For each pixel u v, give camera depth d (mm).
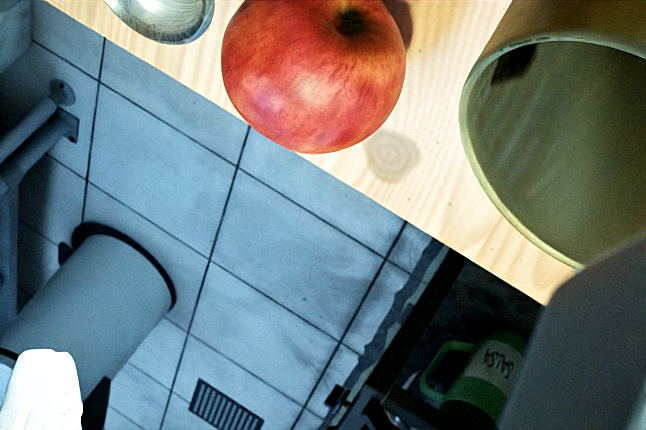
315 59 365
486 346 1666
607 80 306
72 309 2257
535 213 264
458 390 1606
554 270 456
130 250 2381
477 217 458
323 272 2113
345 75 367
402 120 442
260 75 372
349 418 1492
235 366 2543
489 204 449
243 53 375
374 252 1993
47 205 2490
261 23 371
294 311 2257
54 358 209
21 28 2012
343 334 2223
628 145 292
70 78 2108
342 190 1921
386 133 452
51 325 2223
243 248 2196
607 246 263
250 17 375
